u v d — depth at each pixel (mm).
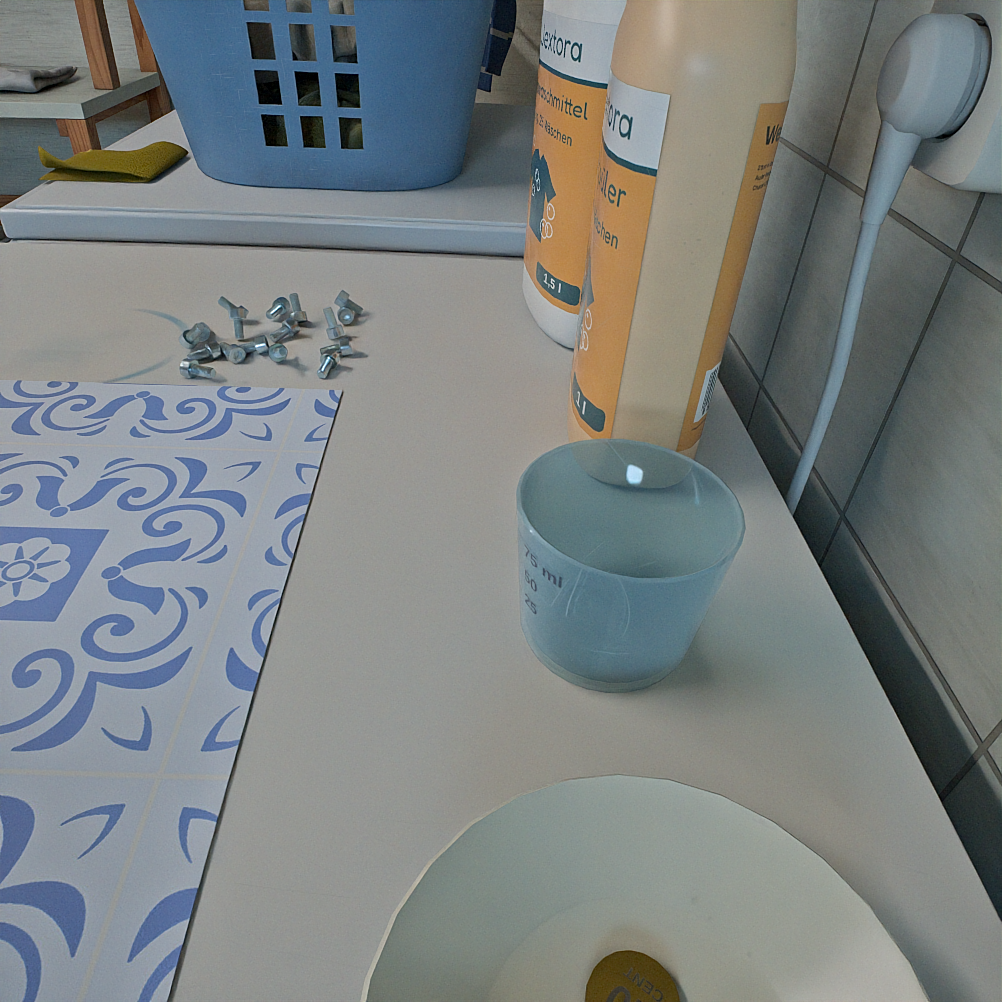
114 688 225
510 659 246
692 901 177
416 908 159
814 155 444
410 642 249
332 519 298
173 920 173
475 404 378
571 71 352
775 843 176
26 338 408
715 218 247
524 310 477
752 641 259
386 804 202
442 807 203
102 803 195
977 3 234
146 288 472
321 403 367
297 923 176
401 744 218
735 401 570
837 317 413
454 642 251
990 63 232
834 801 210
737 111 226
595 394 303
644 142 238
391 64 593
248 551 278
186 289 474
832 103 421
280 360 397
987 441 289
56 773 201
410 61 594
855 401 392
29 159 1755
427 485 320
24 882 177
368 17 566
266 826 195
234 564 272
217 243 624
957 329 309
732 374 578
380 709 227
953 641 306
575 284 404
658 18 222
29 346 401
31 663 230
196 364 379
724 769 217
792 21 223
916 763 222
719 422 378
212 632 246
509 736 222
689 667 248
